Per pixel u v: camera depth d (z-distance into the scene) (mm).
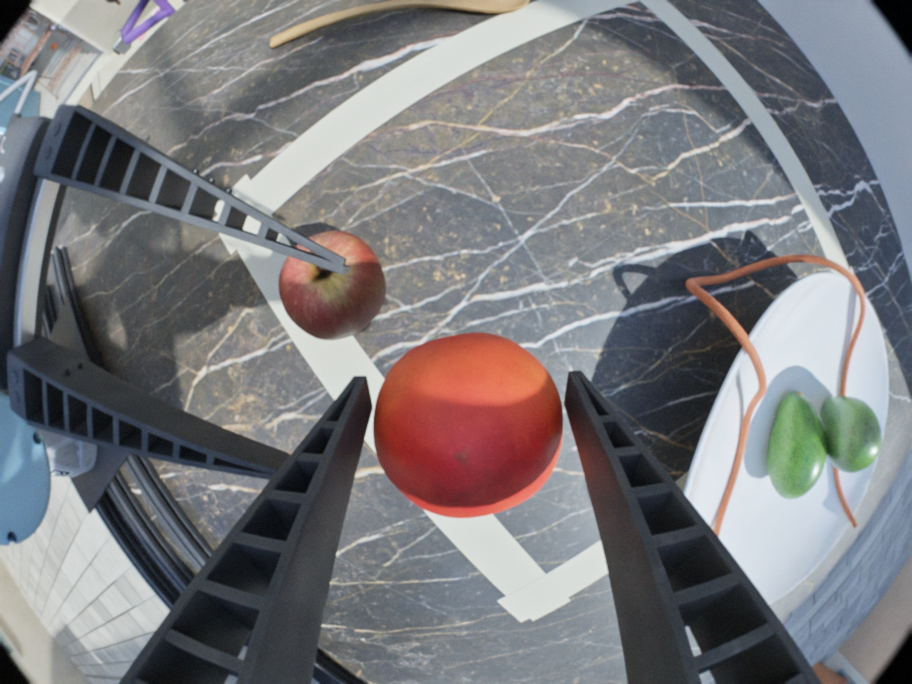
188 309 240
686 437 231
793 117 202
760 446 219
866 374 171
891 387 213
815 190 208
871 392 169
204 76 225
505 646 251
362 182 228
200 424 98
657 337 227
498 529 241
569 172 222
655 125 215
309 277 176
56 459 180
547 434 89
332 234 183
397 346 235
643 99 214
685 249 222
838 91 177
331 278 175
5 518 63
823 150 202
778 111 203
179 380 245
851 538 229
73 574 1251
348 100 224
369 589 250
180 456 88
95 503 237
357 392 96
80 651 1487
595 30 210
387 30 218
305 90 224
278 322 237
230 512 252
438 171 226
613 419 80
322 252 88
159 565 242
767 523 211
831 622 1025
